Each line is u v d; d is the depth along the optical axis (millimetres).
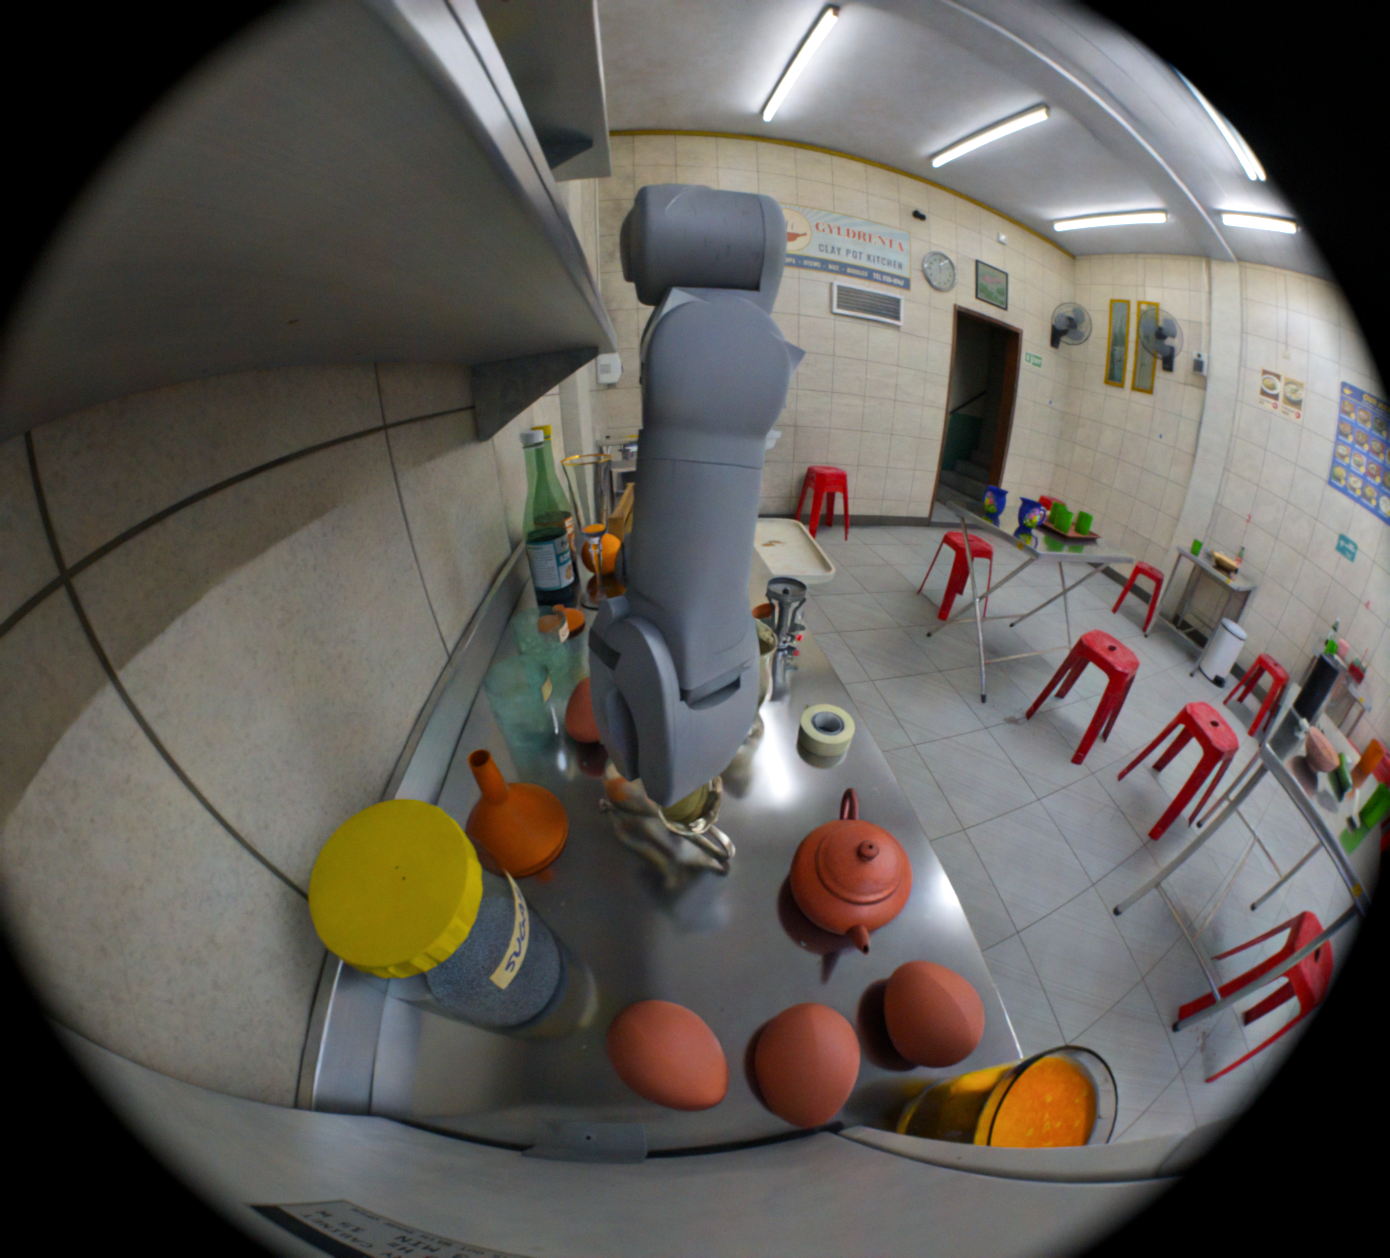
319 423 209
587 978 216
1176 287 1035
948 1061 119
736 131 1643
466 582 495
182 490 104
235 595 148
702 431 169
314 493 215
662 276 150
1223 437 1180
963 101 738
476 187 57
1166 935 500
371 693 282
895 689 1698
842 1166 63
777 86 1066
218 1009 63
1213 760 625
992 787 1203
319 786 203
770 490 3332
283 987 112
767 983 212
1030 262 2099
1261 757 298
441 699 373
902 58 577
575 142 299
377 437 286
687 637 201
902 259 2261
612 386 2257
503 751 392
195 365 78
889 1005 165
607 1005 201
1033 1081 68
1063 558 1167
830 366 2790
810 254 2280
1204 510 1550
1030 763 1257
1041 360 2658
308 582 214
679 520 186
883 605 2321
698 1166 91
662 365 154
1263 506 959
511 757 386
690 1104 124
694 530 187
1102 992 484
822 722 410
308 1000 124
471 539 513
